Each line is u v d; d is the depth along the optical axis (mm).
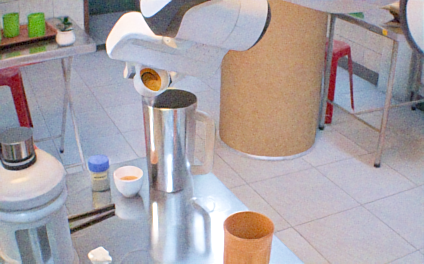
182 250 961
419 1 383
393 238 2292
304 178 2718
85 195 1100
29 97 3506
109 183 1129
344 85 3957
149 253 947
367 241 2268
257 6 702
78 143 2431
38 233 764
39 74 3917
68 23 2020
